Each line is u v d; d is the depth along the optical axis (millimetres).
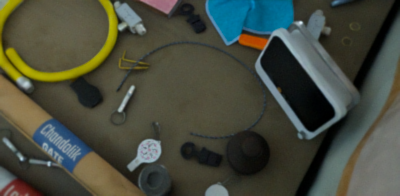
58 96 606
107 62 631
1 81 573
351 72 623
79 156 519
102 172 512
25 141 576
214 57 634
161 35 652
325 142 649
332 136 623
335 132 619
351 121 558
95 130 583
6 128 581
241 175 555
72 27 659
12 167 560
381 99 475
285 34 506
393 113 357
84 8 675
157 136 574
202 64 629
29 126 539
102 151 569
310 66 487
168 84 614
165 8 653
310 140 576
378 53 653
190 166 560
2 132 582
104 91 609
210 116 592
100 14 670
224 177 554
